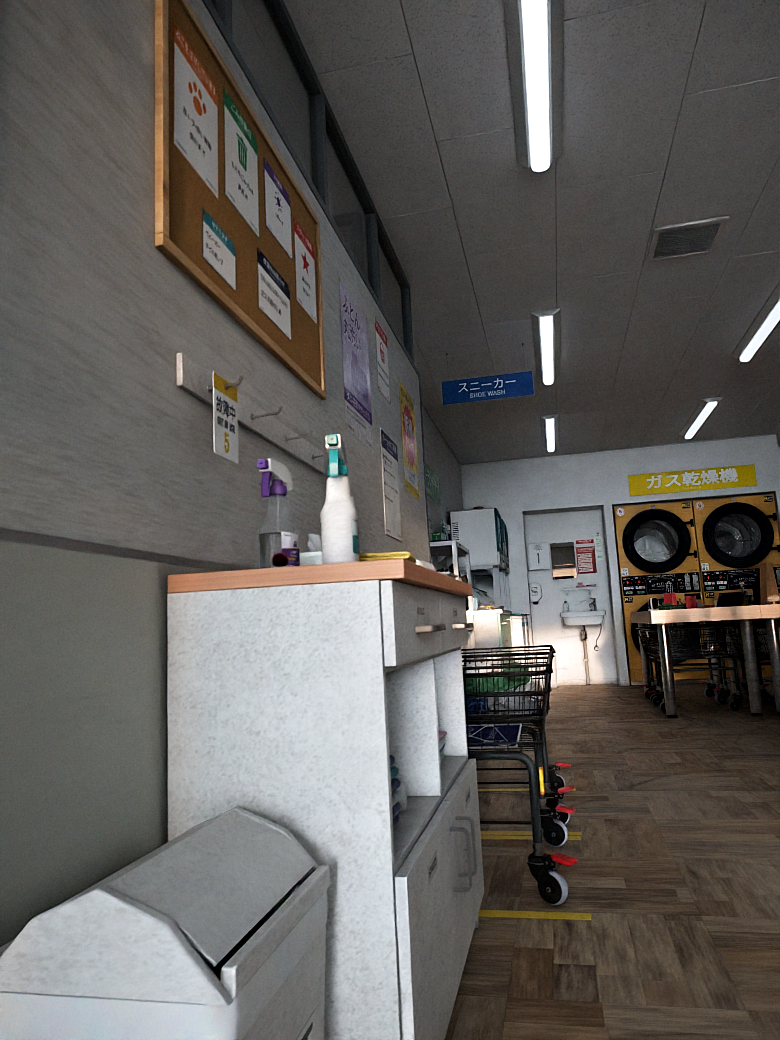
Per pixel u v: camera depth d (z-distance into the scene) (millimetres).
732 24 2317
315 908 911
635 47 2390
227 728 1108
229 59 1629
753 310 4550
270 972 766
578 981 1527
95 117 1090
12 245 892
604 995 1465
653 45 2386
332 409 2208
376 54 2364
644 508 8005
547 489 8256
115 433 1074
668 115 2725
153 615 1131
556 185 3131
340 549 1140
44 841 859
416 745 1478
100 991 694
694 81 2557
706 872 2125
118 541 1059
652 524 8659
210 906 757
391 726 1494
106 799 980
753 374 5795
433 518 6211
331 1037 1014
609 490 8107
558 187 3145
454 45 2343
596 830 2598
